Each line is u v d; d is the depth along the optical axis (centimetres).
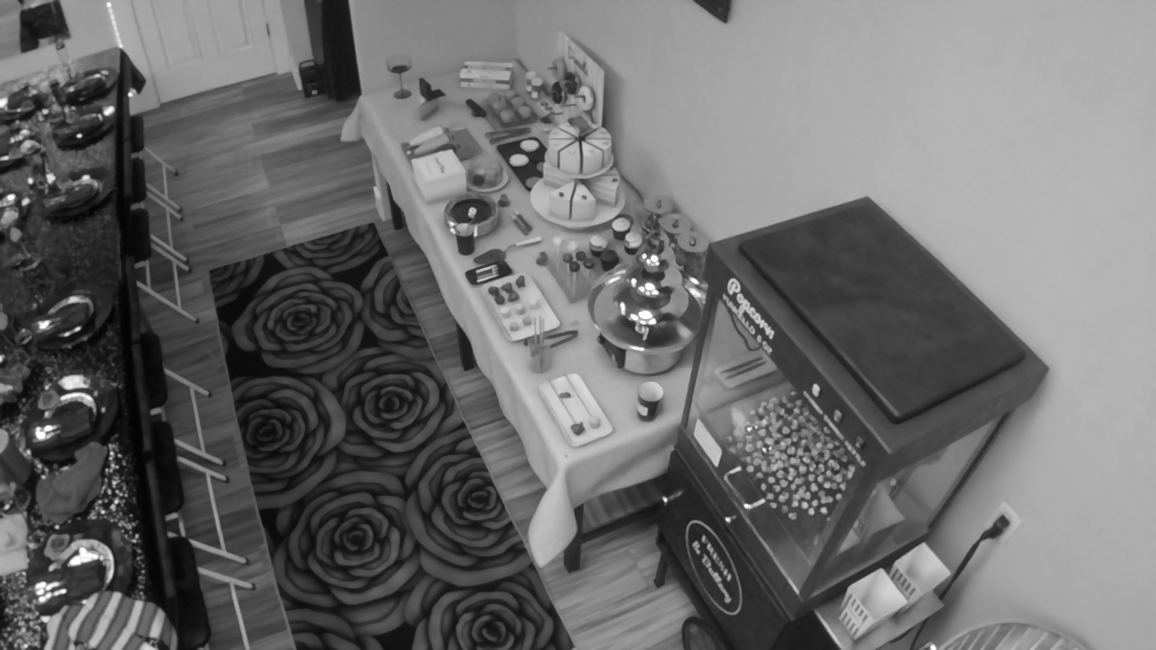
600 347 242.6
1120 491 137.5
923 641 212.0
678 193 270.3
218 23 466.6
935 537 196.4
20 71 417.5
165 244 363.3
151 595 180.7
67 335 239.7
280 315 352.4
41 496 195.3
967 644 157.6
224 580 249.1
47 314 241.6
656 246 209.6
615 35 275.4
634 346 224.0
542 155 310.2
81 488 195.4
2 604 173.0
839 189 193.8
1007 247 150.1
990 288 157.6
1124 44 111.6
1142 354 126.2
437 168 287.5
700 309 233.6
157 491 197.3
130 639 171.4
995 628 154.8
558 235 256.2
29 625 170.2
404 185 303.0
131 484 202.8
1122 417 133.6
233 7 464.4
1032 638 155.1
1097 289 132.2
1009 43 133.6
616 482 232.6
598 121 289.1
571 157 256.1
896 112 167.3
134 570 184.9
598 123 289.7
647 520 287.8
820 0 177.0
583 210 266.7
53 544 182.2
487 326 248.1
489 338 246.3
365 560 271.2
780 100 203.9
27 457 205.9
